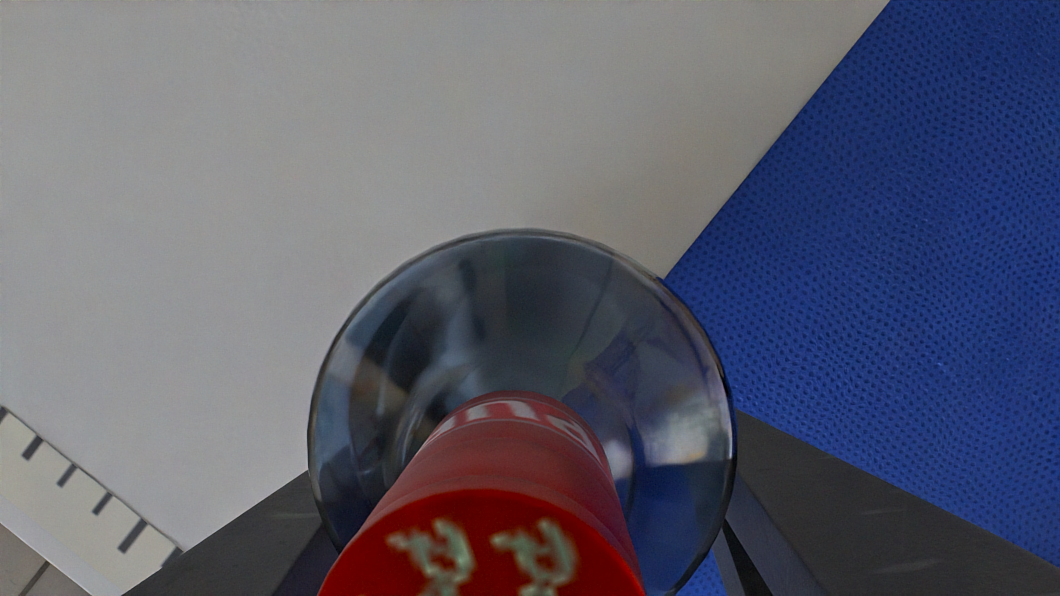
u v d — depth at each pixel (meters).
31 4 0.185
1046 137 0.188
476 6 0.186
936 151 0.188
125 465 0.191
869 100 0.187
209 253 0.188
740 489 0.093
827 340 0.190
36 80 0.186
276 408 0.191
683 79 0.188
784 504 0.085
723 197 0.189
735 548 0.103
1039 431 0.192
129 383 0.190
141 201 0.188
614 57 0.187
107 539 0.192
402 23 0.186
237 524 0.095
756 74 0.188
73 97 0.186
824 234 0.189
